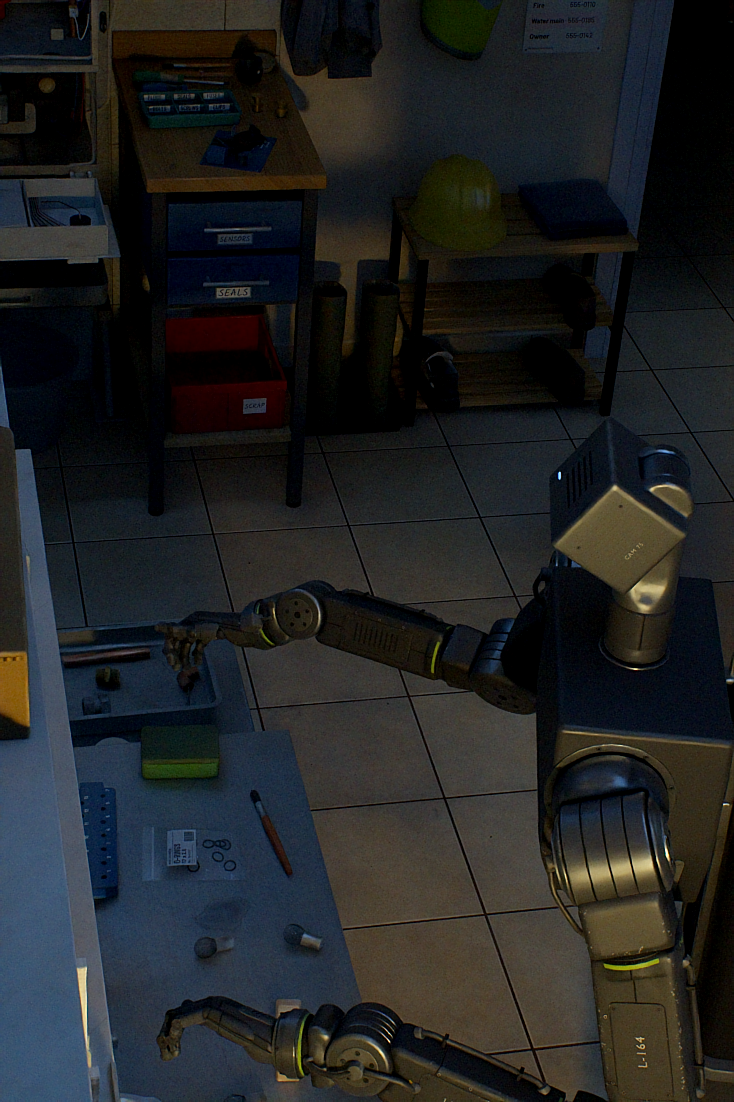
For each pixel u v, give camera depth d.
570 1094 3.303
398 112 4.795
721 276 5.695
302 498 4.650
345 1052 2.011
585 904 1.878
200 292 4.266
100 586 4.324
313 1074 2.037
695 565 4.537
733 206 6.070
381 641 2.598
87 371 4.997
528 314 4.918
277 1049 2.036
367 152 4.834
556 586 2.117
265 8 4.586
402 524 4.592
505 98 4.832
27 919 1.283
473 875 3.691
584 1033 3.407
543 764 2.054
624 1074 1.939
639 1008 1.913
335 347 4.758
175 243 4.193
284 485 4.689
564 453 4.884
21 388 4.567
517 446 4.896
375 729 4.002
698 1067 1.965
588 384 5.069
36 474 4.656
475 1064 2.022
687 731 1.938
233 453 4.786
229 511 4.587
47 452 4.735
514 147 4.906
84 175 4.257
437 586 4.406
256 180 4.133
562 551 1.908
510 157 4.919
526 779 3.912
